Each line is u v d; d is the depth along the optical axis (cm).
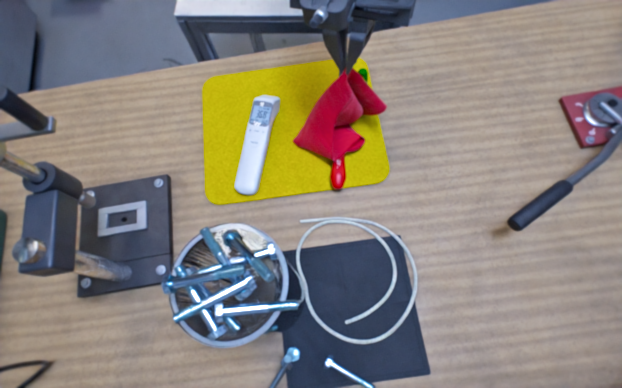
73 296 57.4
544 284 53.9
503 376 50.3
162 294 56.7
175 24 192.5
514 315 52.8
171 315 55.6
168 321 55.3
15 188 64.3
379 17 41.9
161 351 54.0
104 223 58.7
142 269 56.6
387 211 59.0
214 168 62.9
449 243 56.7
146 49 188.1
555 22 69.3
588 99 62.2
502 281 54.4
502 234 56.7
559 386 49.5
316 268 56.6
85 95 70.1
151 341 54.5
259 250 35.3
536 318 52.5
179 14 75.4
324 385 51.1
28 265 39.2
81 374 53.6
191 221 60.4
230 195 61.1
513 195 58.6
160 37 190.1
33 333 55.9
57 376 53.7
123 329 55.3
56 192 41.9
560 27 68.8
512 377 50.2
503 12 70.8
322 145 58.7
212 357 53.3
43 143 67.1
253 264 32.9
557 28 68.8
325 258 57.0
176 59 184.8
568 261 54.8
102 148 66.0
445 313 53.4
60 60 189.0
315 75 68.1
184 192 62.2
